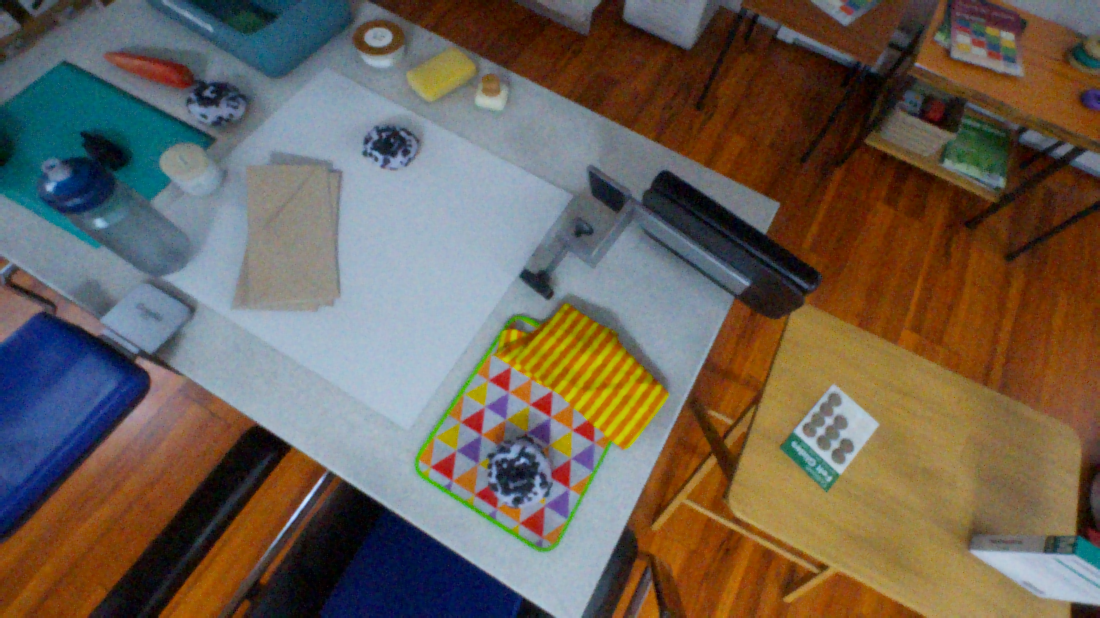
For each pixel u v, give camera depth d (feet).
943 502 2.453
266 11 2.893
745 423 3.326
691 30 6.305
